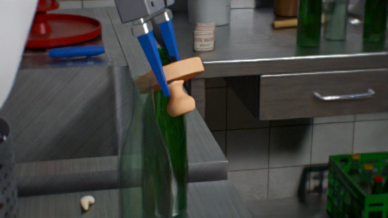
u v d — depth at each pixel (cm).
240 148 247.1
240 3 229.5
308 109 180.4
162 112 130.1
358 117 252.1
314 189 257.7
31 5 18.8
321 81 178.7
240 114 243.2
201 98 175.2
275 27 202.5
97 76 159.8
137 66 158.7
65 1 220.6
